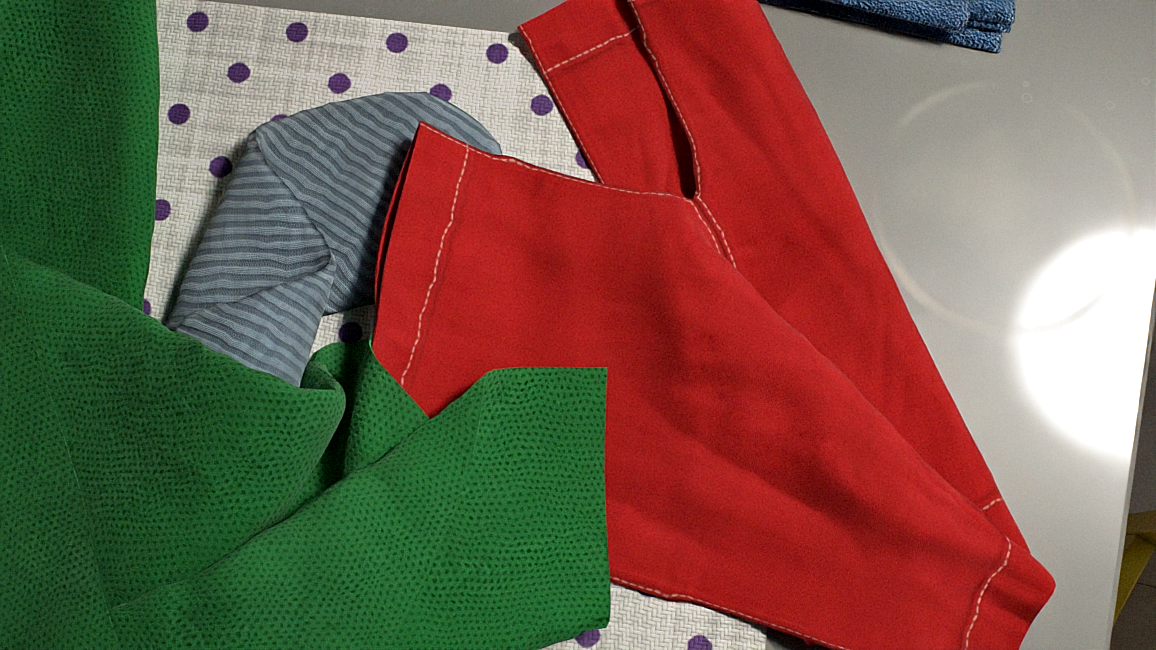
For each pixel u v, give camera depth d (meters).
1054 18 0.466
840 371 0.413
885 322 0.425
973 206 0.449
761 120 0.438
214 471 0.378
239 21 0.459
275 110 0.451
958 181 0.451
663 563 0.414
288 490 0.385
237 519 0.379
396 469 0.395
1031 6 0.467
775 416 0.409
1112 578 0.419
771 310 0.413
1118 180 0.452
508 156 0.444
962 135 0.455
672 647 0.410
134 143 0.432
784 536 0.409
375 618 0.386
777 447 0.410
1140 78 0.461
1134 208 0.449
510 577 0.402
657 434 0.419
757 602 0.409
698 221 0.433
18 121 0.448
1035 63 0.462
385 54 0.457
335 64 0.455
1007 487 0.426
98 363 0.402
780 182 0.433
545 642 0.397
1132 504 1.322
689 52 0.449
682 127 0.448
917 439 0.421
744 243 0.436
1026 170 0.452
